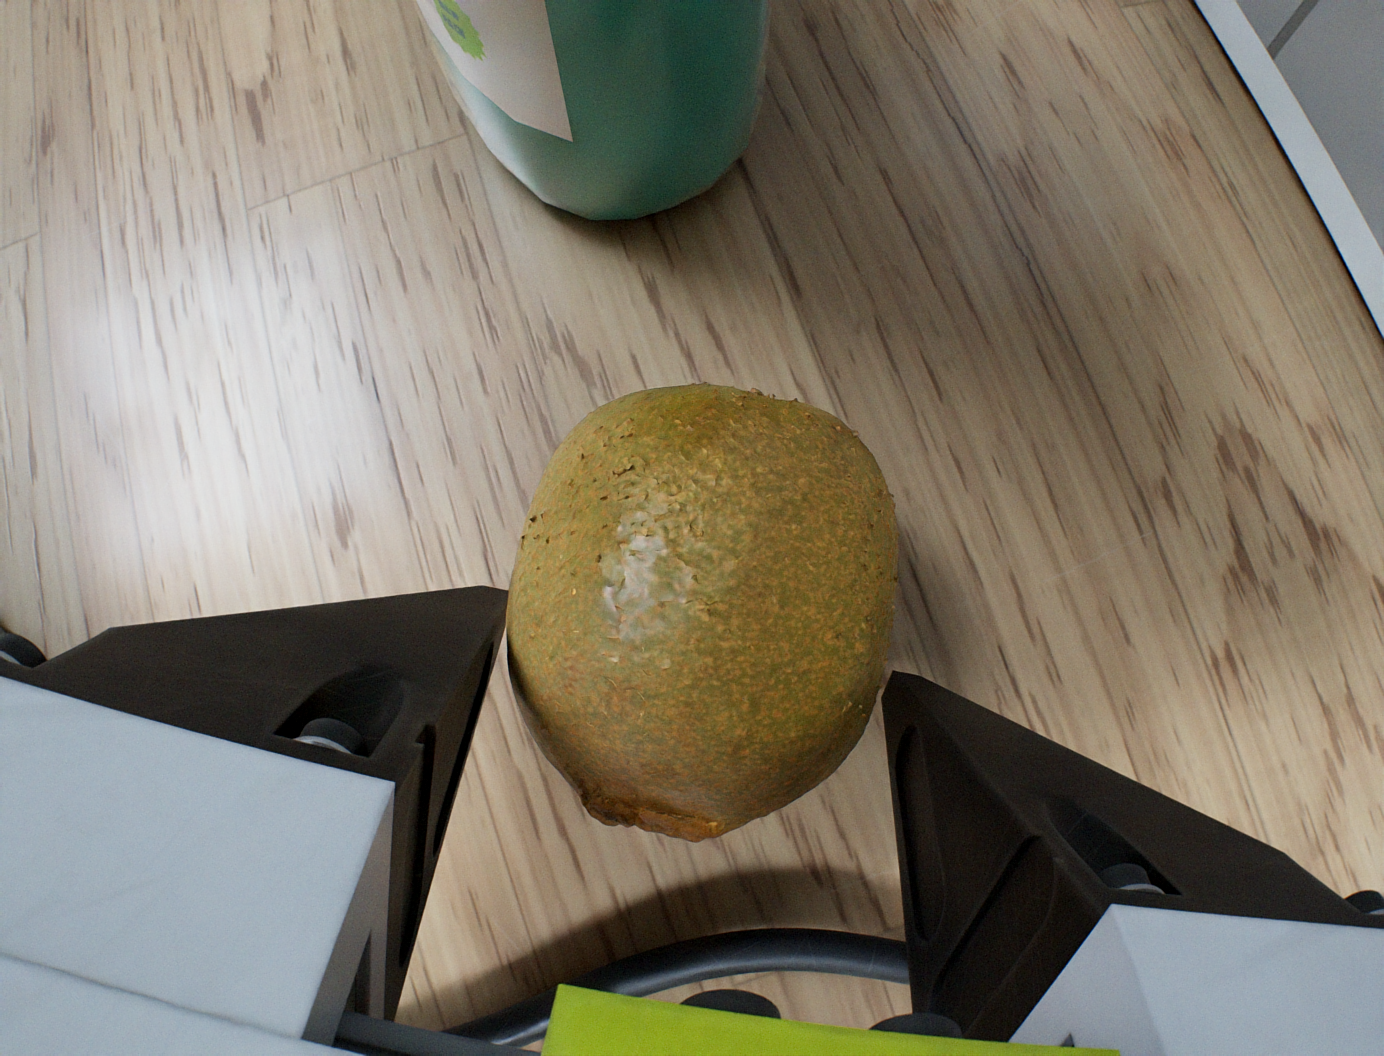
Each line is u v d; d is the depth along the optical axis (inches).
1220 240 6.17
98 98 6.59
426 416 5.94
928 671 5.54
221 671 3.03
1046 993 2.85
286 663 3.25
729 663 3.89
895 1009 5.10
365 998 2.65
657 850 5.33
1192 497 5.75
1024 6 6.63
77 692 2.56
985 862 3.54
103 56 6.69
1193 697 5.47
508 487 5.83
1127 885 2.94
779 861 5.31
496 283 6.14
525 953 5.21
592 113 4.87
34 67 6.70
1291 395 5.90
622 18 4.18
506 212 6.26
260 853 2.16
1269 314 6.04
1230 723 5.43
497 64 4.69
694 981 4.91
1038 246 6.16
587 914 5.25
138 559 5.75
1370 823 5.26
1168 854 3.25
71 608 5.69
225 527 5.79
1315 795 5.31
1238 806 5.31
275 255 6.22
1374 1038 2.32
